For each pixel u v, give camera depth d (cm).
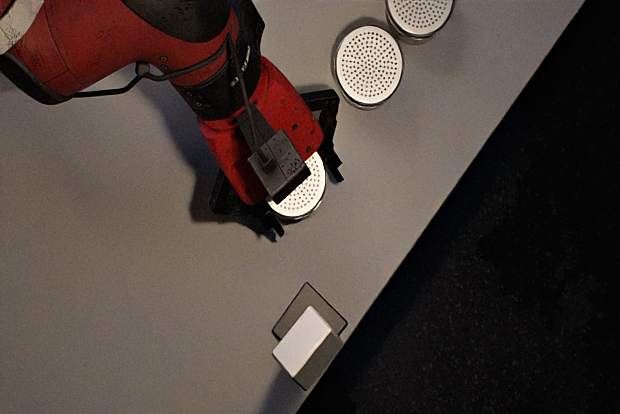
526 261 263.3
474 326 263.0
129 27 144.2
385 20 178.6
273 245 177.9
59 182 178.1
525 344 263.0
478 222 263.5
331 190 178.1
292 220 178.0
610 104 264.1
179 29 144.9
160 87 178.4
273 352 117.9
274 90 156.7
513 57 178.5
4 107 178.3
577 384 262.8
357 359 262.9
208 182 178.1
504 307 263.1
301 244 177.9
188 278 177.8
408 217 178.0
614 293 263.2
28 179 178.1
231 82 151.5
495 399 262.7
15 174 178.1
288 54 178.5
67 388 177.4
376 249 177.9
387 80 168.9
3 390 177.4
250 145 152.1
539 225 263.5
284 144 150.5
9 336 177.6
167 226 177.9
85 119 178.3
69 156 178.2
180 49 146.8
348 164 178.2
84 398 177.4
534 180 263.7
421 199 178.1
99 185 178.1
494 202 263.6
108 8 143.8
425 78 178.4
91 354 177.5
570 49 264.4
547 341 263.0
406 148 178.2
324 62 178.5
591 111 264.1
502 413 262.6
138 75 148.8
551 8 178.7
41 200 178.0
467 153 178.2
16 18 144.1
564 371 262.8
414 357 262.9
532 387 262.8
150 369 177.5
